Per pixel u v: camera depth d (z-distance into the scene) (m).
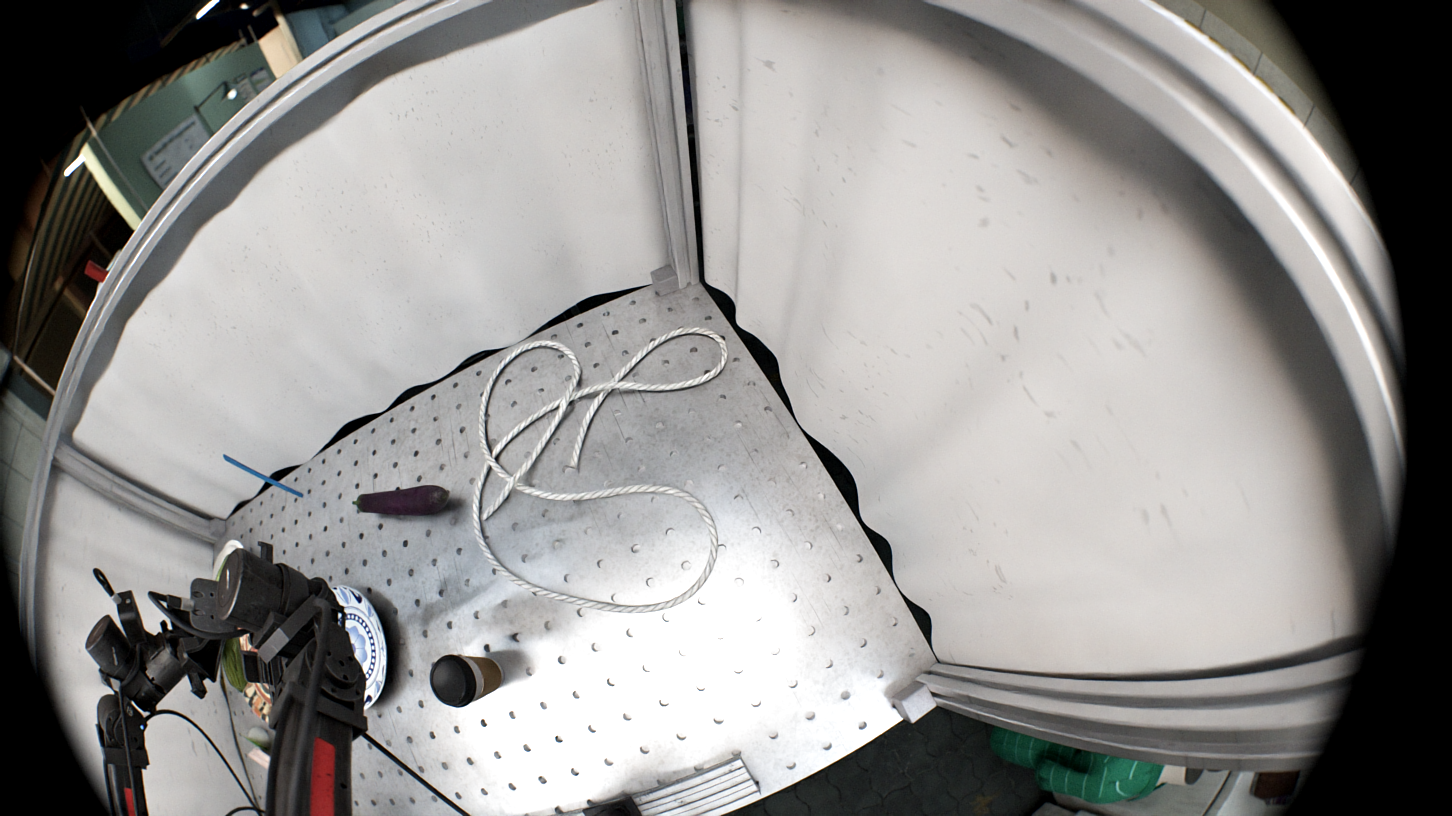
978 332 0.248
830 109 0.261
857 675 0.433
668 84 0.405
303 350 0.463
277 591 0.192
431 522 0.554
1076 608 0.211
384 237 0.432
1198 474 0.100
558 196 0.535
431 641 0.470
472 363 0.823
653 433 0.602
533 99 0.394
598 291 0.732
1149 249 0.098
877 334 0.347
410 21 0.206
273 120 0.191
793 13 0.222
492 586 0.509
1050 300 0.173
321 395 0.563
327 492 0.584
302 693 0.149
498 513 0.558
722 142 0.449
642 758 0.400
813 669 0.442
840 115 0.254
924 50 0.149
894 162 0.222
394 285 0.494
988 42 0.116
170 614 0.109
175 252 0.212
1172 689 0.096
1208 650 0.084
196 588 0.150
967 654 0.359
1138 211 0.098
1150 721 0.093
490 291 0.584
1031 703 0.210
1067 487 0.201
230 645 0.221
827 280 0.377
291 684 0.145
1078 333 0.156
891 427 0.414
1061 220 0.148
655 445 0.594
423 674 0.446
